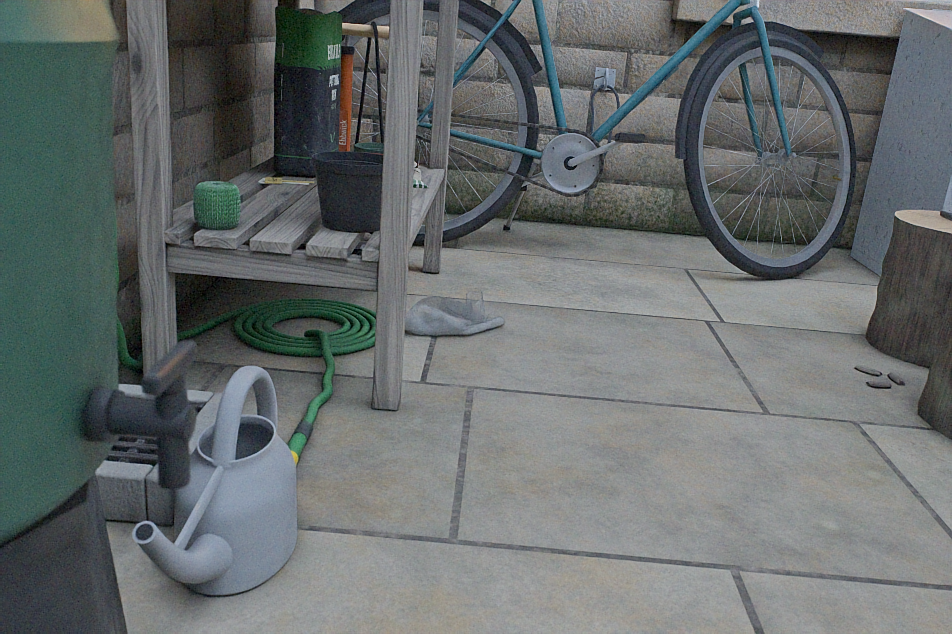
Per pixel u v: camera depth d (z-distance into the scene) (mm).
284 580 1021
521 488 1270
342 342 1725
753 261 2469
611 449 1413
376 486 1243
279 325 1840
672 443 1451
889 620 1042
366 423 1431
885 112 2740
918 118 2518
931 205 2398
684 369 1782
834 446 1491
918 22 2572
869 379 1814
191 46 1792
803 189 2967
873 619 1041
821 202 2984
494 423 1470
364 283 1420
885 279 1990
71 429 544
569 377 1692
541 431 1455
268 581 1016
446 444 1383
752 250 2882
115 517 1101
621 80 2881
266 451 1005
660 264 2603
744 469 1383
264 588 1004
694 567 1113
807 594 1078
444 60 2135
